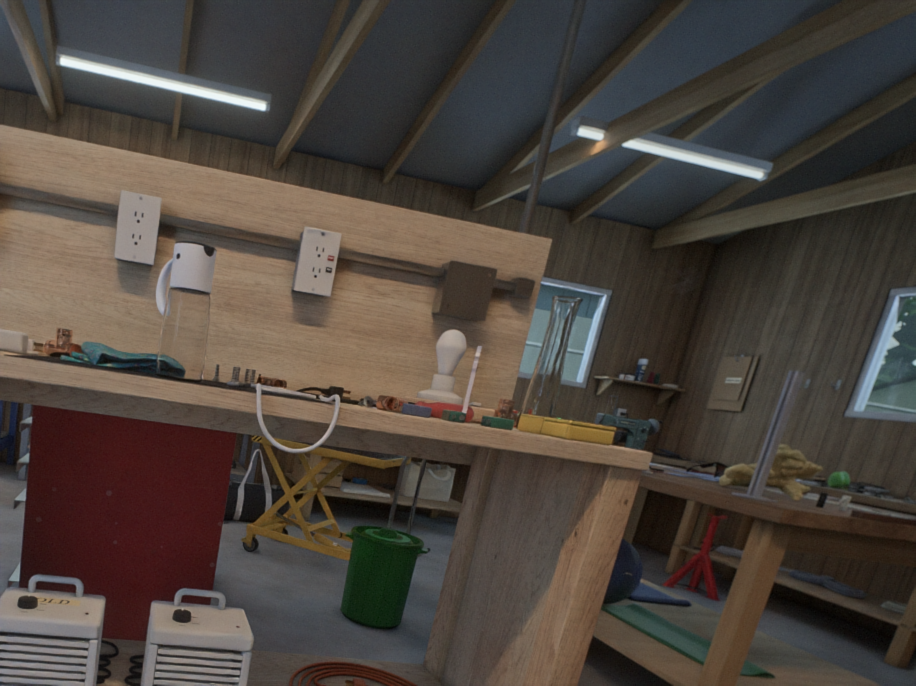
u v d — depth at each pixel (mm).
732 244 4976
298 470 4610
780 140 3979
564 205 4860
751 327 4736
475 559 1398
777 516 1611
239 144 4454
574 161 3625
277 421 1339
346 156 4553
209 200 1214
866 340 3964
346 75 3817
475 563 1396
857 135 3874
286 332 1295
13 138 1144
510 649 1237
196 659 1030
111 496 1459
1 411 4127
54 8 3552
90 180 1178
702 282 5169
